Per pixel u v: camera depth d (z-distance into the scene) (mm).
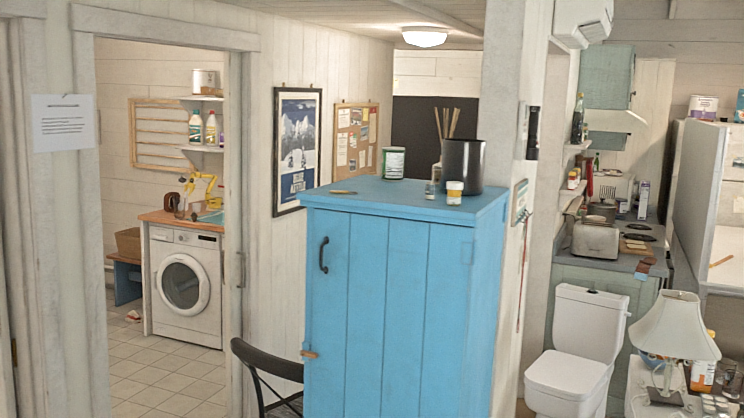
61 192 1824
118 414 3387
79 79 1820
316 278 1796
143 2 2042
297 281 3259
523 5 1896
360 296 1749
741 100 5177
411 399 1739
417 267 1667
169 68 4808
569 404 2923
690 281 5335
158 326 4416
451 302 1645
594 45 3847
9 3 1587
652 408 2177
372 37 3818
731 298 5080
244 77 2639
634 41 5884
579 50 3800
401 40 3961
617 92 3840
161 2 2119
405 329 1711
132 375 3842
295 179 3095
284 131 2946
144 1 2046
